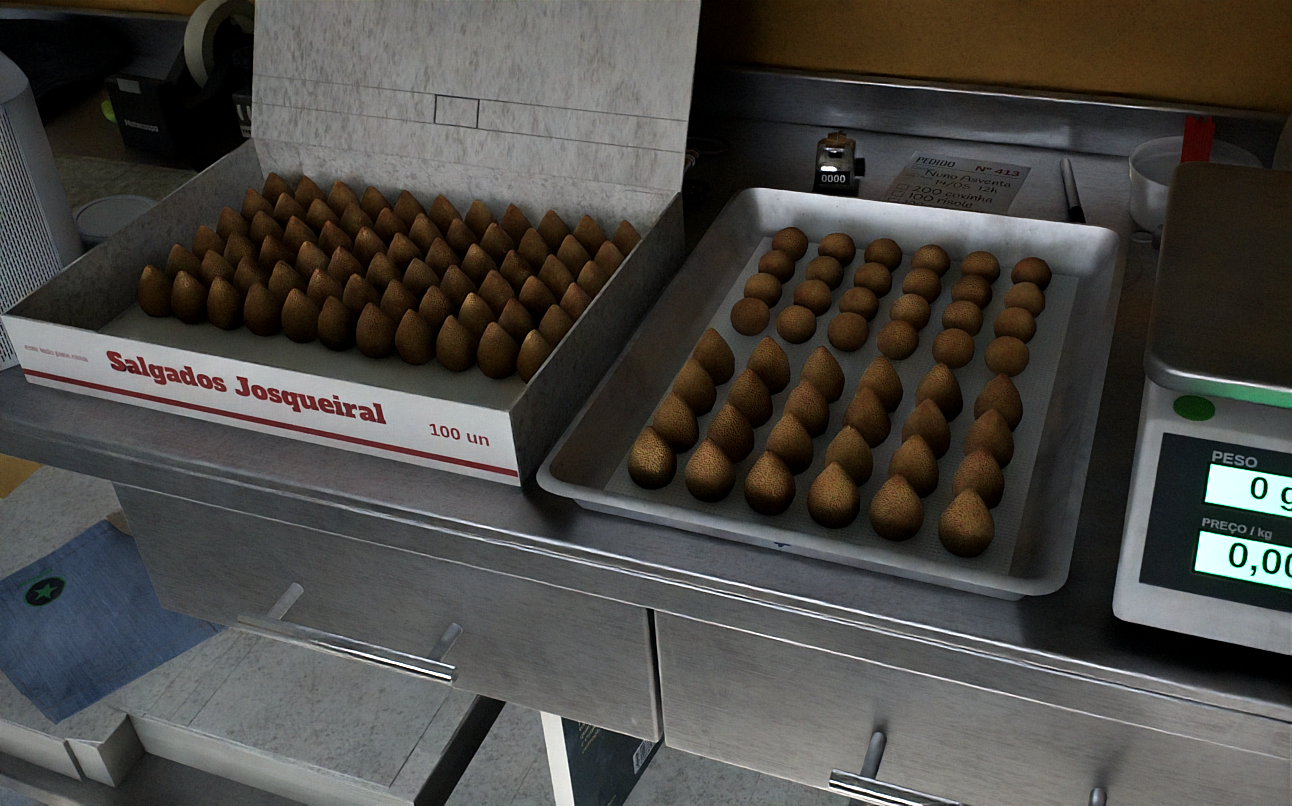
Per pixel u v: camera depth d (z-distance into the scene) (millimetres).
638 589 774
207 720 1342
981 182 1119
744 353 922
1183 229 806
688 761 1277
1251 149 1097
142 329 997
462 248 1025
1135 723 688
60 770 1376
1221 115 1090
